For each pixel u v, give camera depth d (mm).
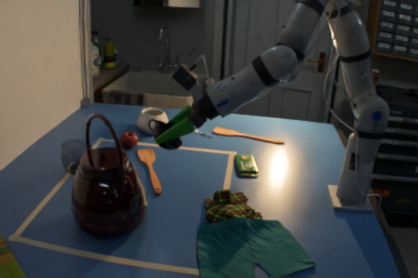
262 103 2648
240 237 866
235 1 2350
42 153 1232
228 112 764
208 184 1108
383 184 2136
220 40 2395
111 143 1339
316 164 1263
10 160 1151
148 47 2495
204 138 1423
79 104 1680
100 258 779
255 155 1307
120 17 2428
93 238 841
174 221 929
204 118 745
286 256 817
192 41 2433
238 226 875
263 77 725
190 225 918
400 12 1948
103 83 2241
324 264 795
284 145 1399
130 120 1561
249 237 873
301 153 1341
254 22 2407
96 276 726
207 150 1325
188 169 1189
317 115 2605
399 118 1916
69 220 897
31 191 1003
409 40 2010
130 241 844
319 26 2345
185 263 788
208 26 2372
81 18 1546
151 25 2424
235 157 1260
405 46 2077
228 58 2449
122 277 732
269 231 902
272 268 780
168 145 776
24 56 1165
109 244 827
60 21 1380
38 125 1326
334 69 2362
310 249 845
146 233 877
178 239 864
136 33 2463
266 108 2660
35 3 1168
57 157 1212
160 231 888
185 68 737
